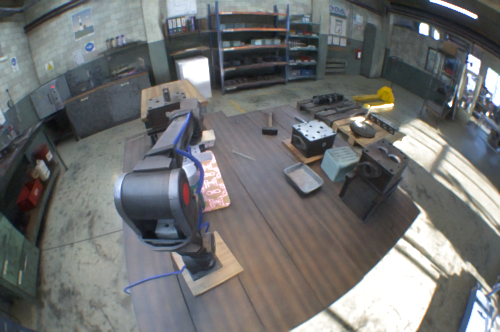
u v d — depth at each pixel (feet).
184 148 1.056
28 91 6.458
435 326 1.690
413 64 14.183
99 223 5.340
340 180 2.781
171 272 1.722
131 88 9.611
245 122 4.286
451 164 6.245
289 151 3.425
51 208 5.714
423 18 9.225
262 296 1.512
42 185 5.766
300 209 2.243
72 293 3.366
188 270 1.695
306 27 13.025
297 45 13.908
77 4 5.965
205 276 1.662
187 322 1.329
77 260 4.214
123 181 0.679
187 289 1.588
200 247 1.216
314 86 13.958
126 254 1.850
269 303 1.452
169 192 0.653
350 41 15.244
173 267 1.766
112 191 6.453
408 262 3.543
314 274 1.616
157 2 7.756
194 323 1.325
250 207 2.324
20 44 4.768
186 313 1.398
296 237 1.965
